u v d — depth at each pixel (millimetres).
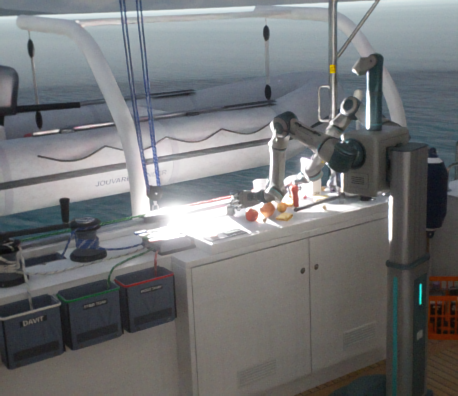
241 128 4753
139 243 3187
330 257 3439
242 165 4850
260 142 4801
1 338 2665
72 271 2943
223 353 3190
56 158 4092
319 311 3465
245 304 3208
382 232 3603
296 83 5852
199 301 3067
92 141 4241
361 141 2886
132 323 2914
